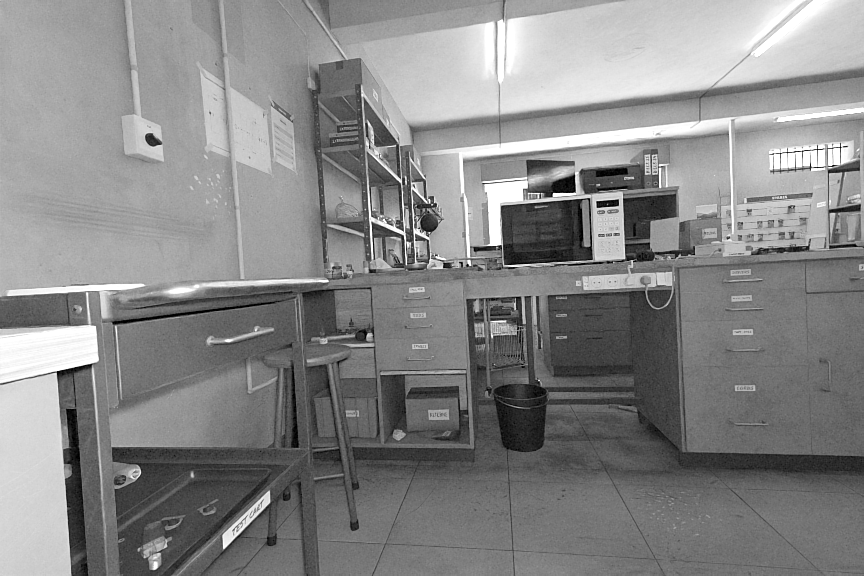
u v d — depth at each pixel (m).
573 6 2.605
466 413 2.132
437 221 4.171
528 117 5.116
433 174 5.898
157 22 1.280
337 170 2.682
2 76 0.870
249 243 1.683
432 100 4.467
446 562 1.171
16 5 0.905
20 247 0.882
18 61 0.901
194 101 1.417
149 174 1.216
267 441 1.740
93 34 1.072
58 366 0.308
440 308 1.717
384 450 1.848
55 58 0.976
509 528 1.308
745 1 3.109
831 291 1.501
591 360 3.096
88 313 0.400
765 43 3.650
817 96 4.649
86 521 0.409
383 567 1.165
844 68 4.341
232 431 1.522
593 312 3.080
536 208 1.706
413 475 1.696
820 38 3.712
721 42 3.658
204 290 0.441
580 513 1.368
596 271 1.628
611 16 3.176
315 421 1.981
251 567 1.200
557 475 1.627
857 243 1.521
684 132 6.080
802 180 6.149
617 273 1.616
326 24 2.633
